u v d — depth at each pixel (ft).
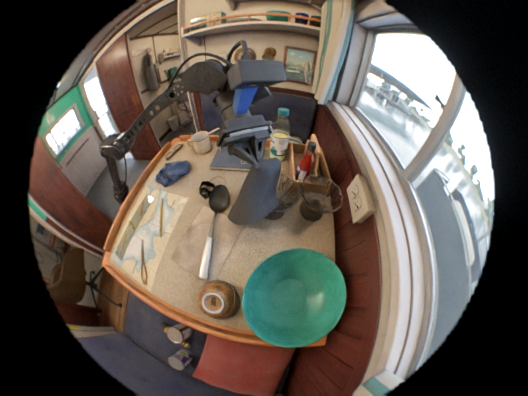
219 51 2.065
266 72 0.425
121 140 0.890
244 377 0.712
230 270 1.192
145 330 1.104
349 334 0.618
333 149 1.921
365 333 0.466
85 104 2.108
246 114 0.796
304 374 0.711
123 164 5.599
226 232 1.391
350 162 1.348
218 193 1.589
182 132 7.012
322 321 0.774
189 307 0.942
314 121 3.218
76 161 2.972
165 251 1.227
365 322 0.533
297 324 0.847
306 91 2.764
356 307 0.728
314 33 1.309
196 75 0.569
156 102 0.697
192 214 1.497
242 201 1.034
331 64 1.019
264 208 1.137
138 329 1.066
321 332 0.664
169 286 1.028
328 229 1.451
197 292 1.040
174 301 0.949
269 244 1.353
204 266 1.115
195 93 3.107
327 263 0.995
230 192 1.684
